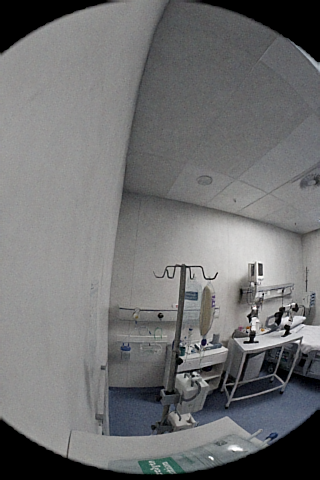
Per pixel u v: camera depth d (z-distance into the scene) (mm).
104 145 313
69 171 158
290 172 1216
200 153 1319
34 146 76
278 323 1394
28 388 51
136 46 190
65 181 154
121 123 477
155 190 2076
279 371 1389
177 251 2127
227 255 2297
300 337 1049
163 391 462
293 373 1118
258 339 1408
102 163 345
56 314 154
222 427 94
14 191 69
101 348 774
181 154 1369
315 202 1555
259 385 1244
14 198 70
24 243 90
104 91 172
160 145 1279
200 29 224
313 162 917
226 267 2247
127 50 156
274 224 2702
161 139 1205
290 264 2683
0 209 58
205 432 91
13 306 71
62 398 103
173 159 1455
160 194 2171
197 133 1088
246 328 1952
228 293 2160
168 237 2144
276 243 2667
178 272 2064
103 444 57
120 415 929
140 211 2139
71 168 162
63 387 121
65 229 182
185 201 2305
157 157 1445
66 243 192
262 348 1154
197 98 761
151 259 2025
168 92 744
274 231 2725
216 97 718
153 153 1391
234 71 472
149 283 1949
